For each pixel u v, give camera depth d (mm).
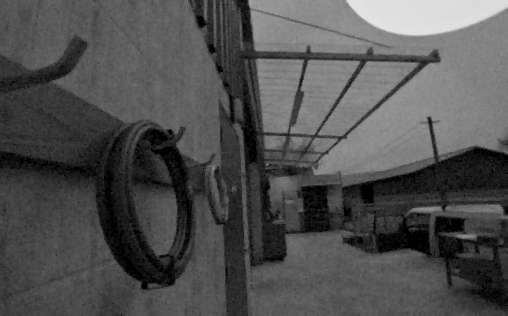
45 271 285
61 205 315
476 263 3209
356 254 5925
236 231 1835
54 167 308
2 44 250
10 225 249
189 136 871
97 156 357
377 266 4800
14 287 247
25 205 267
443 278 3890
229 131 1819
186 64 885
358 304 3148
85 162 332
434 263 4749
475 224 4153
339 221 10886
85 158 332
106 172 312
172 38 758
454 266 4400
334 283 3991
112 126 397
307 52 2760
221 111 1540
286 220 10586
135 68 525
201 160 1008
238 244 1892
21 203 263
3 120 228
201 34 1138
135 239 306
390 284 3784
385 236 6181
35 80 201
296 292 3698
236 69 2336
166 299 598
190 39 954
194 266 827
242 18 3297
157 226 581
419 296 3269
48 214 295
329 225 10559
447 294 3268
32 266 270
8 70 235
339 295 3482
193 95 951
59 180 315
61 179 318
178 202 541
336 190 11116
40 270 279
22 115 247
